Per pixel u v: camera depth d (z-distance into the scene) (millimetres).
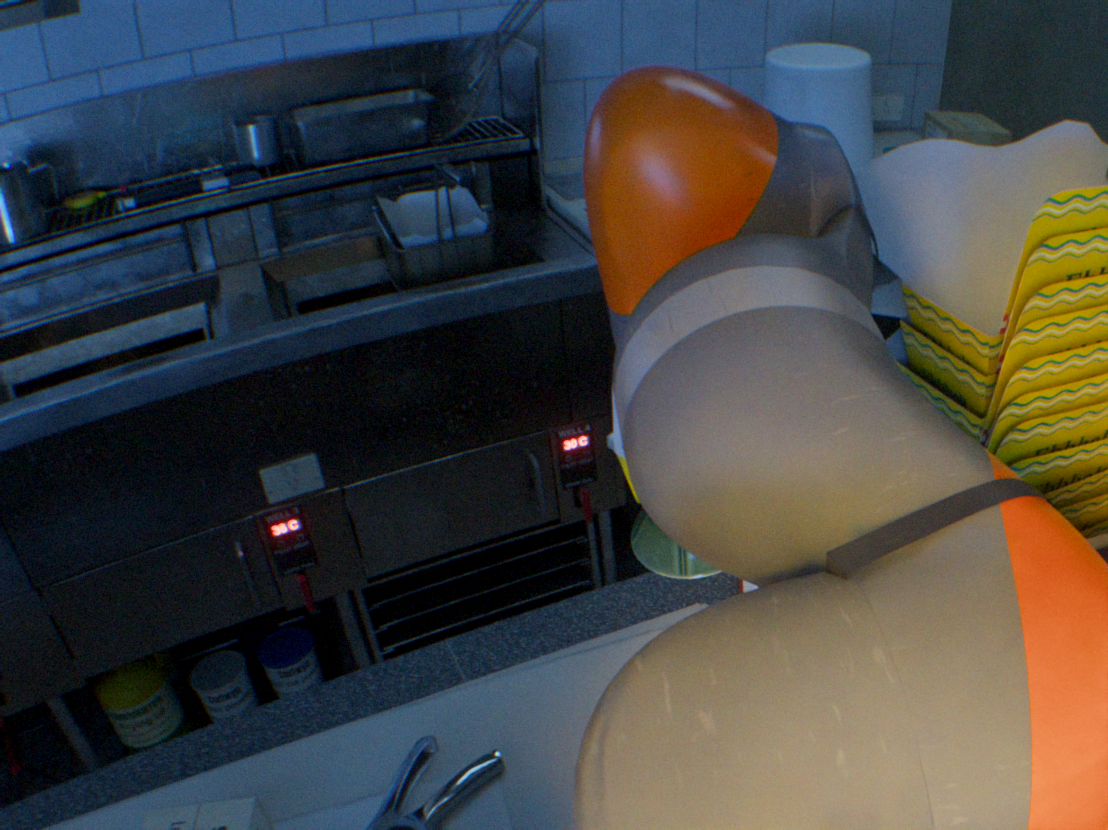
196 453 1527
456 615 2222
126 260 1565
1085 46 3517
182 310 1656
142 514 1516
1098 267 744
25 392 1515
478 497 1986
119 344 1603
